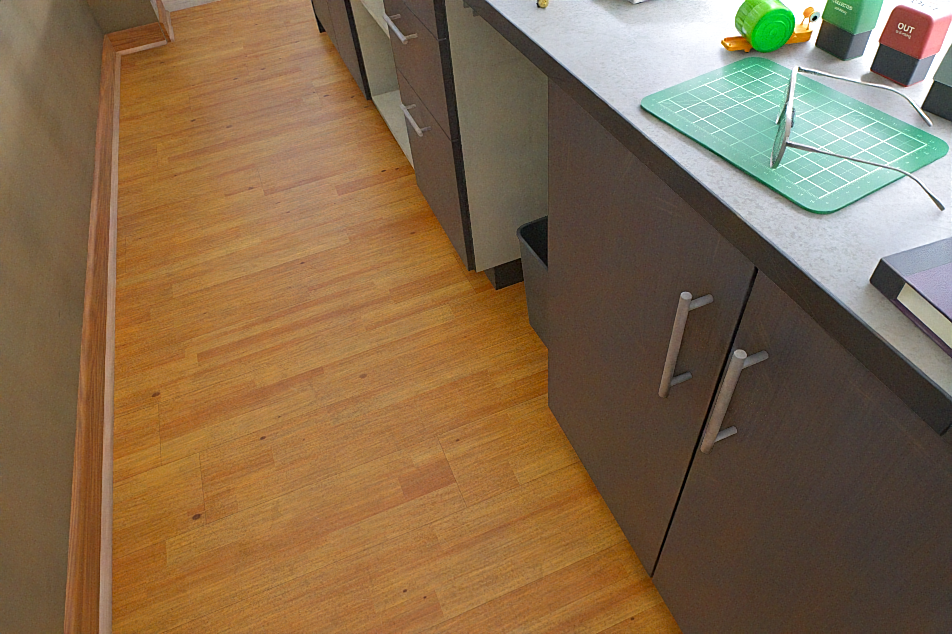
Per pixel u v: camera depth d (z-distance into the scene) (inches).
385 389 59.36
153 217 81.93
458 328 63.88
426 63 52.14
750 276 21.20
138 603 47.38
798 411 21.16
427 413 57.08
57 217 66.36
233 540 50.24
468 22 46.07
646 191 25.76
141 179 88.59
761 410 23.21
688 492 31.69
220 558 49.30
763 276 20.55
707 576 32.93
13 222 56.08
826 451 20.47
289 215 79.60
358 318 66.07
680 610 38.53
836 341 18.39
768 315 20.98
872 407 17.89
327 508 51.48
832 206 20.10
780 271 19.33
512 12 33.21
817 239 19.31
